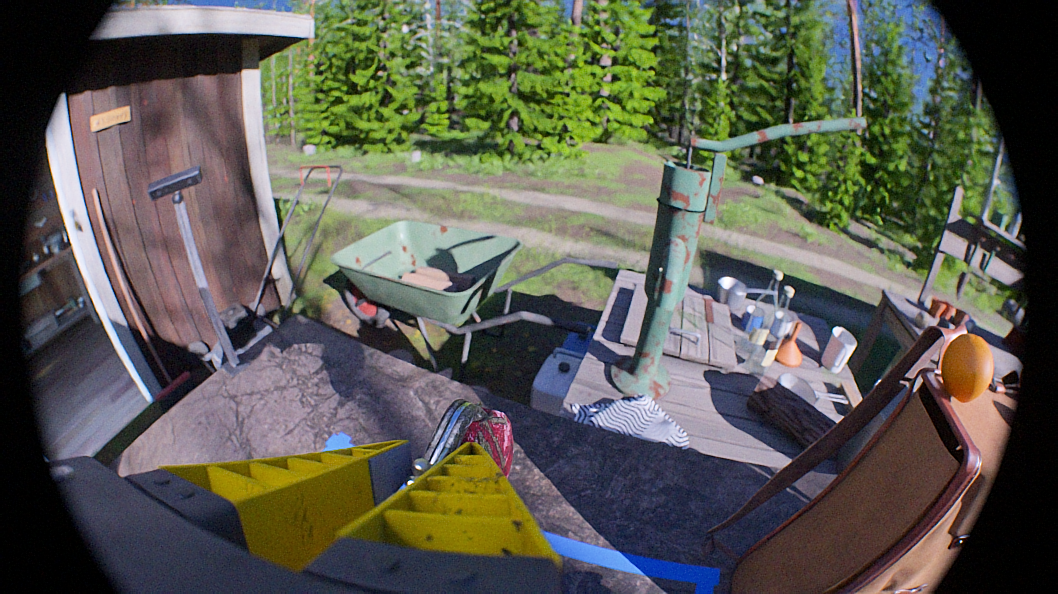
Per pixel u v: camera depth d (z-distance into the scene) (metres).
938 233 3.244
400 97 8.049
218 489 0.061
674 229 0.760
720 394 0.978
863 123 0.471
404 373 0.694
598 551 0.394
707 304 1.341
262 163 1.870
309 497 0.071
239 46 1.350
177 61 1.008
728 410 0.918
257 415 0.546
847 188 4.656
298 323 0.817
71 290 1.646
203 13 0.866
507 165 6.980
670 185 0.724
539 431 0.585
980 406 0.102
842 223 4.970
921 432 0.130
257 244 2.036
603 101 7.952
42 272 1.168
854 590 0.129
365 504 0.098
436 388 0.664
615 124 8.079
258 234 2.015
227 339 0.611
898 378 0.196
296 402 0.592
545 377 1.501
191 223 1.497
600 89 8.442
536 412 0.623
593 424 0.864
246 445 0.481
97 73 0.579
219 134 1.503
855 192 6.156
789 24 6.119
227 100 1.461
